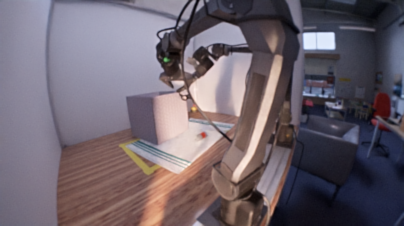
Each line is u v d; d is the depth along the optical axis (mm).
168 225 277
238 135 191
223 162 205
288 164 496
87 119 740
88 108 739
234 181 196
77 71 652
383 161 1151
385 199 609
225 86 1268
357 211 710
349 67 4444
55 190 287
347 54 4367
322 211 894
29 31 207
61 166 439
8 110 120
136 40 932
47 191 223
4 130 96
